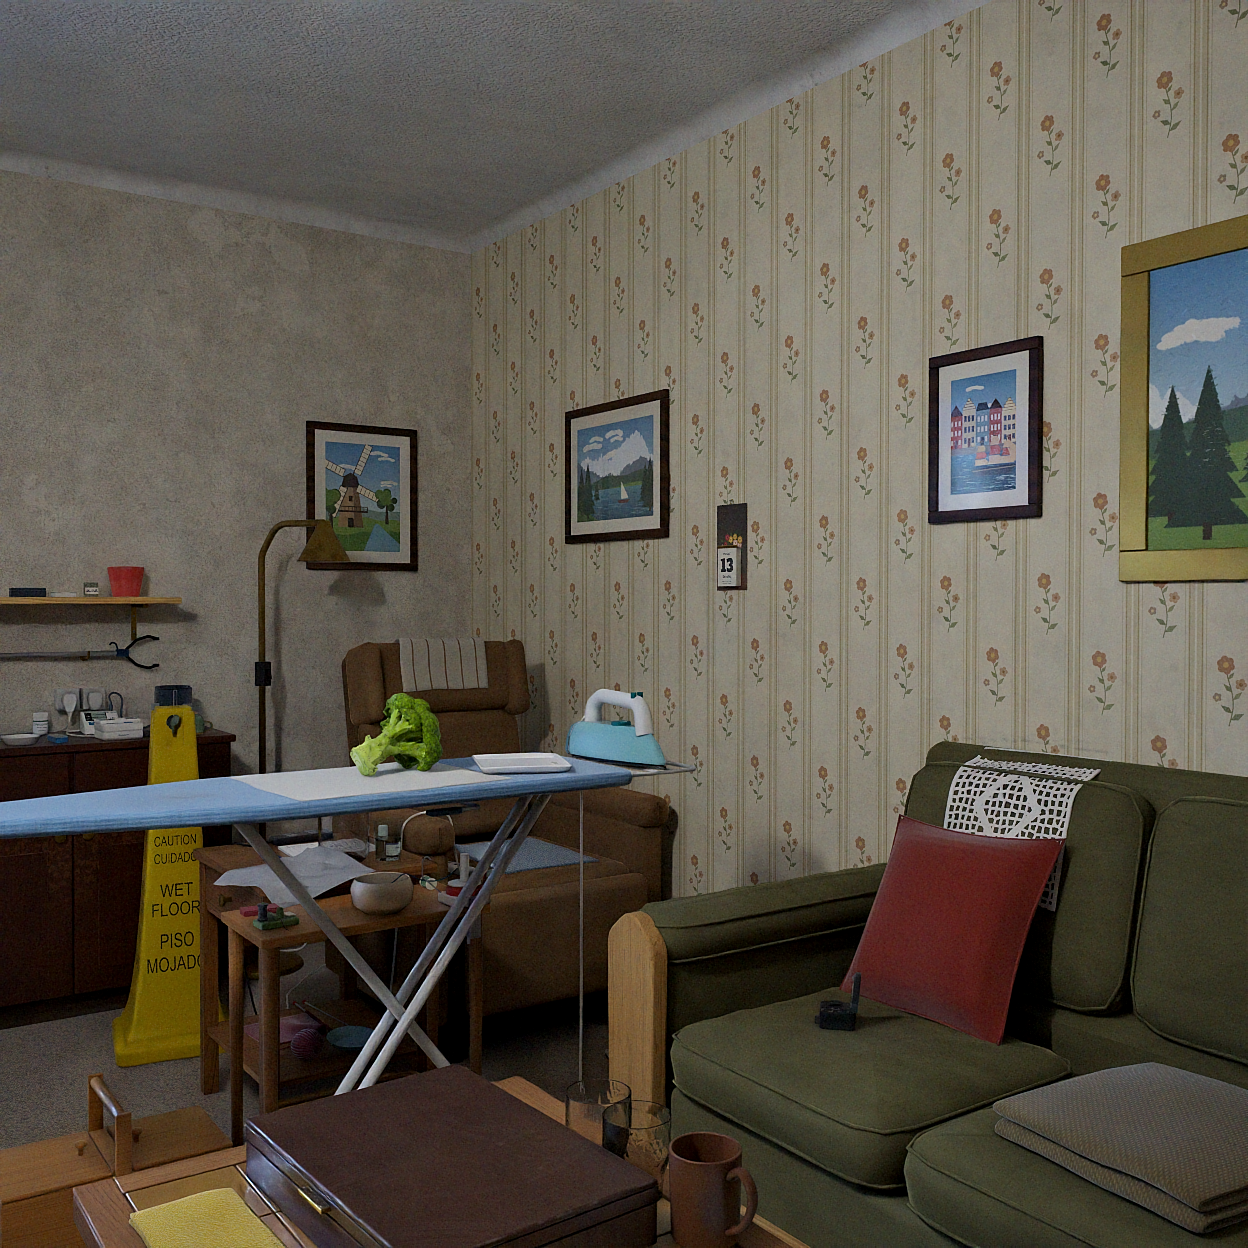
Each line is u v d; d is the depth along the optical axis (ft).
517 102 11.177
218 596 13.709
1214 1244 4.947
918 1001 7.593
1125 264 7.987
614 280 12.850
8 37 9.895
